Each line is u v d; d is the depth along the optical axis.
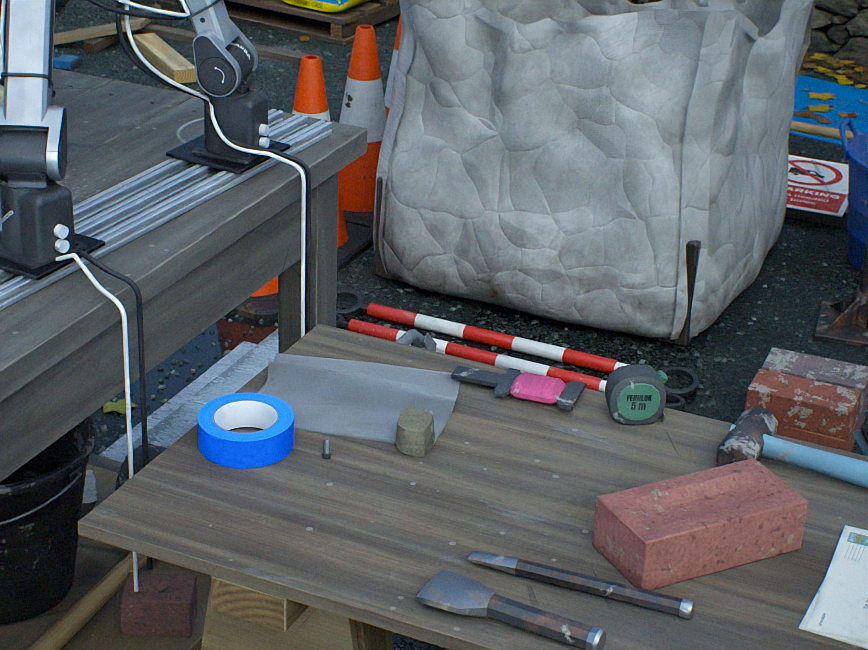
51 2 2.119
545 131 3.887
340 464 2.098
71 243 2.157
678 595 1.879
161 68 5.666
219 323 4.044
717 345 4.039
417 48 4.011
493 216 4.013
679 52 3.731
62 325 2.044
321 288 2.734
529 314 4.150
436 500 2.033
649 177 3.829
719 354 3.995
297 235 2.638
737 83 3.893
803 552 1.964
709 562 1.908
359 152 2.684
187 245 2.265
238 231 2.380
